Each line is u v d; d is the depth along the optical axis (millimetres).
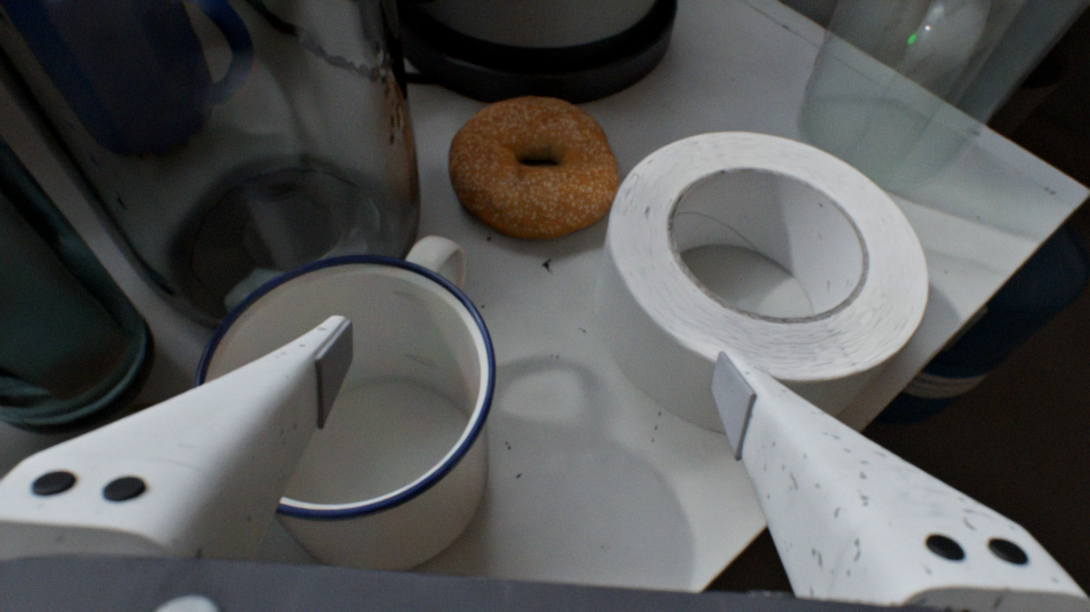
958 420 1257
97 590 60
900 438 1231
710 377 257
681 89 411
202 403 100
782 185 306
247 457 95
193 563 64
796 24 455
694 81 416
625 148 380
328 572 65
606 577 252
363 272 230
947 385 1103
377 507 182
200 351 296
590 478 273
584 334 311
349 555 223
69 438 271
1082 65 1652
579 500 268
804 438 109
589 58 387
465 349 237
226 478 88
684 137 387
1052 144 1705
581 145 348
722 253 341
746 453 130
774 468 116
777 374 246
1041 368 1330
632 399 294
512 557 254
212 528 84
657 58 413
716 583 1074
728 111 402
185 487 81
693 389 269
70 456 83
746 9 462
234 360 216
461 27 375
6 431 271
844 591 89
